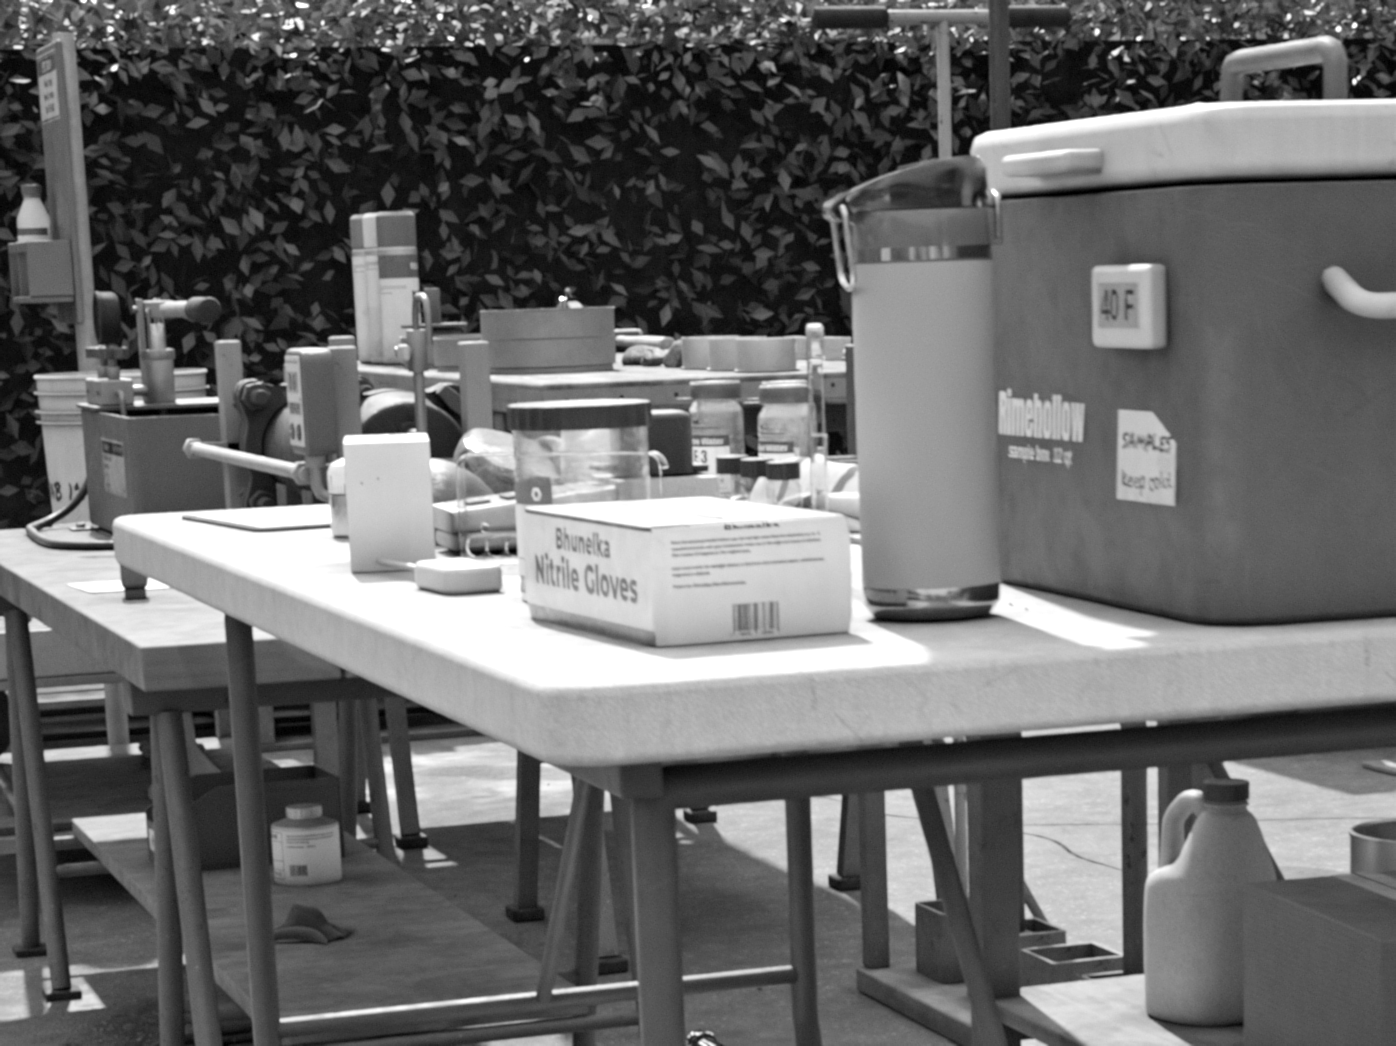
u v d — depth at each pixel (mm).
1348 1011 2877
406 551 2362
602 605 1894
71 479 5877
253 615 2408
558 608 1963
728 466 2393
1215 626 1851
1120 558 1944
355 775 5049
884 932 4536
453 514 2459
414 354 3687
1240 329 1798
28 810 4893
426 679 1919
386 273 5664
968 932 2119
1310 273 1798
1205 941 3197
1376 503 1843
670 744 1696
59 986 4684
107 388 4759
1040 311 2010
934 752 1879
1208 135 1777
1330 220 1795
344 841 4677
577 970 3886
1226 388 1808
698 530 1826
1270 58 1967
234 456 4068
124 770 5888
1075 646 1777
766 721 1712
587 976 3884
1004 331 2070
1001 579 2138
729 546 1835
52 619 3899
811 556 1856
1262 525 1825
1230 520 1826
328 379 3629
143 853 4630
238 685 2975
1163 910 3219
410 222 5655
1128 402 1903
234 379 4350
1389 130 1794
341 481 2673
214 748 6132
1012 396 2072
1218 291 1796
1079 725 1776
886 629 1889
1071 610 1960
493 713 1782
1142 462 1890
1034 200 1996
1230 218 1783
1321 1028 2934
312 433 3637
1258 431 1812
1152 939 3240
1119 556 1945
